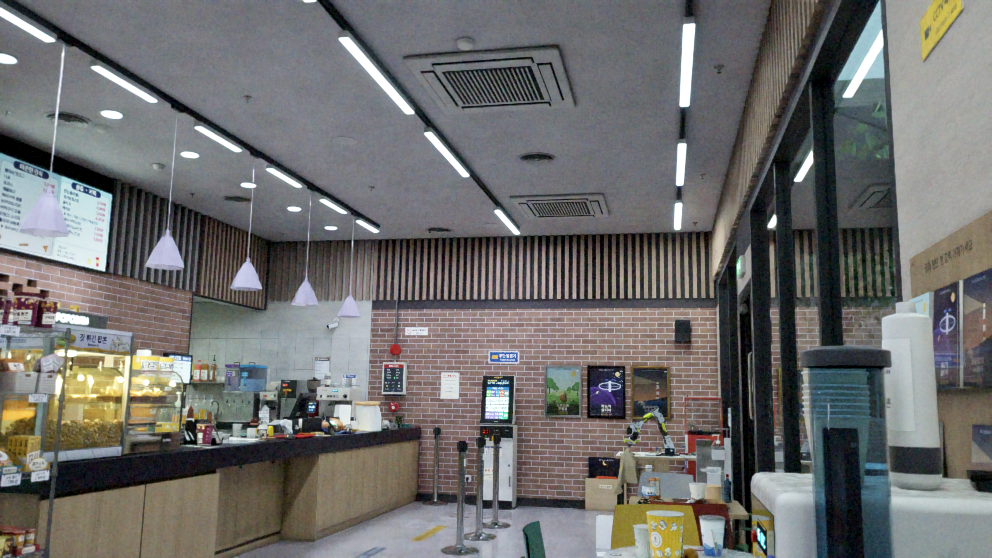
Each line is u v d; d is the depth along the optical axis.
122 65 5.054
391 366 10.139
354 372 10.307
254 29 4.522
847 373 1.025
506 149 6.612
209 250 9.304
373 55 4.804
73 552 4.172
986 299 1.451
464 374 10.009
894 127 2.085
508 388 9.537
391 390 10.092
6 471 3.651
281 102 5.643
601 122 5.930
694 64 4.882
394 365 10.133
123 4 4.258
